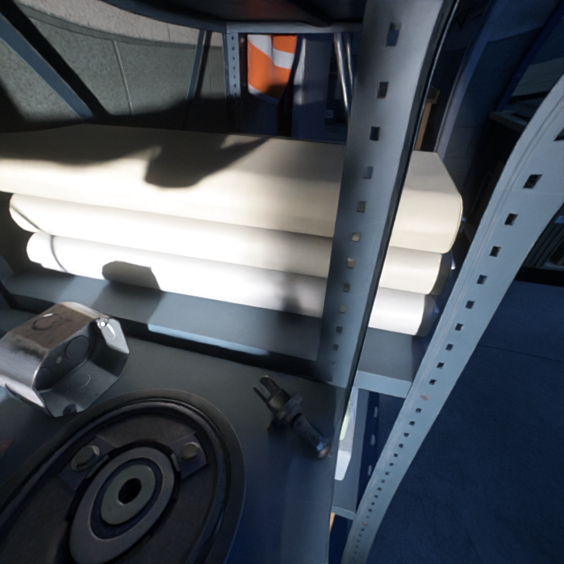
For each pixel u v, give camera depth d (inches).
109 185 13.89
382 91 146.19
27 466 10.15
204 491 9.58
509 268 9.32
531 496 43.31
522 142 7.63
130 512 9.21
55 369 13.28
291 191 12.11
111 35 24.14
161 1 27.34
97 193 14.29
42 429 12.07
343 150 16.06
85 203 15.39
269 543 9.35
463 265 9.66
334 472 10.91
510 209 8.45
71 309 12.27
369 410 27.43
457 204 10.93
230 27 38.19
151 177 13.34
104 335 14.21
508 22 76.24
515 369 58.59
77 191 14.55
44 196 15.73
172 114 32.52
